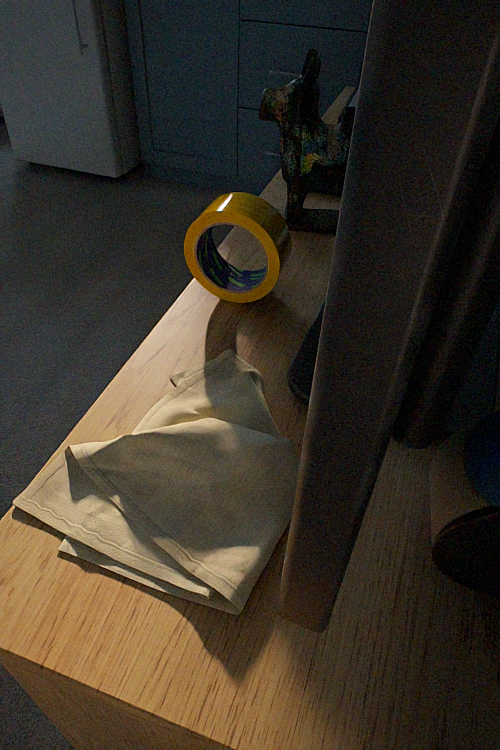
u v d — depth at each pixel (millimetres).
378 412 143
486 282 215
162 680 291
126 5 1716
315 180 636
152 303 1490
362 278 118
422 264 111
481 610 326
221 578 324
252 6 1598
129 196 2002
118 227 1817
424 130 94
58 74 1825
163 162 2041
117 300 1496
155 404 444
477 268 211
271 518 356
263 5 1587
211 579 325
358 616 321
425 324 122
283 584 232
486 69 85
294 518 194
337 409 148
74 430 423
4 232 1767
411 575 341
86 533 351
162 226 1832
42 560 341
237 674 295
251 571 328
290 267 618
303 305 562
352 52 1588
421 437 283
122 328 1401
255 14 1609
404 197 103
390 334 125
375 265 115
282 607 246
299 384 451
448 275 221
